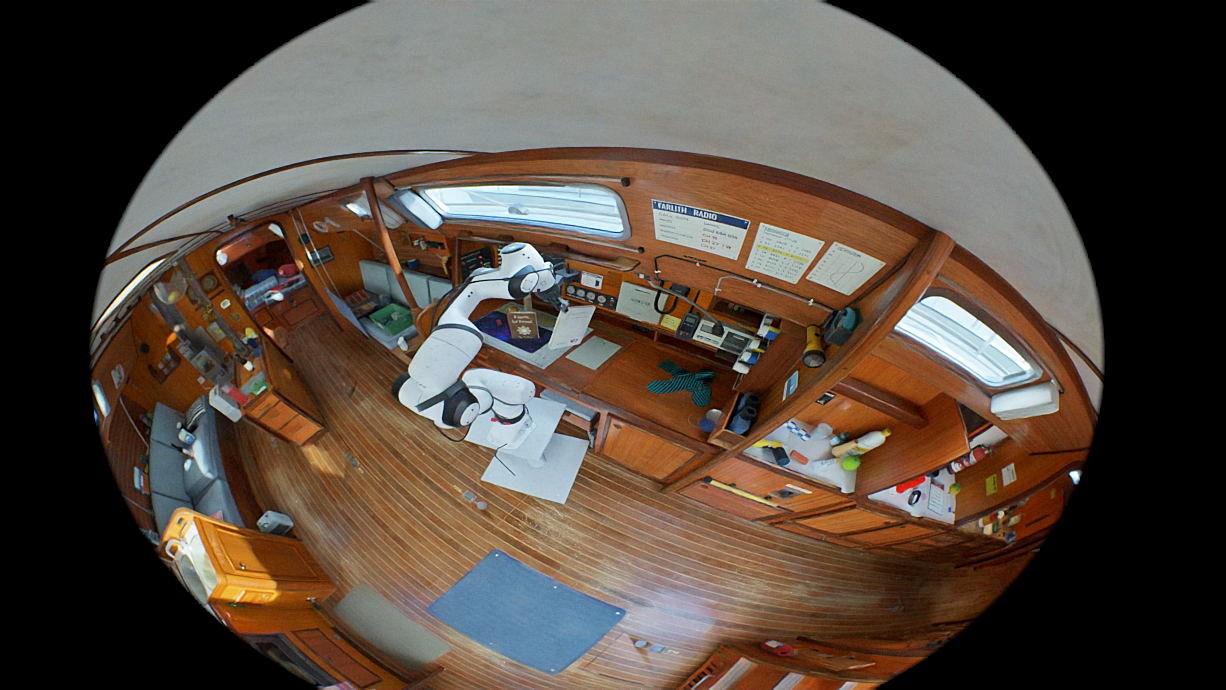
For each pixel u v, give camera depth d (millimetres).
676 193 445
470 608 843
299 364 2151
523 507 1421
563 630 792
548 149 423
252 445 1306
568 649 676
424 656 445
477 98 132
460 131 249
